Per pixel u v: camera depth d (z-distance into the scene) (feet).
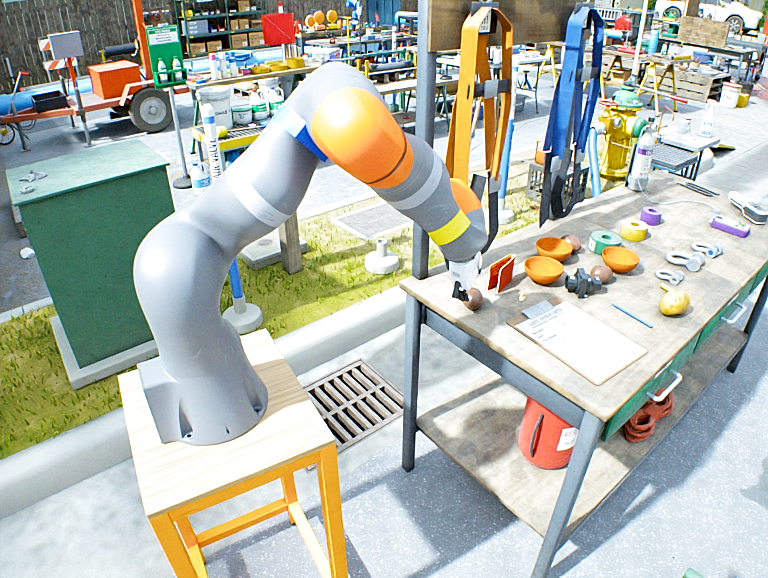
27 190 6.071
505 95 4.480
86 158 7.199
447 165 4.546
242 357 3.527
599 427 3.857
